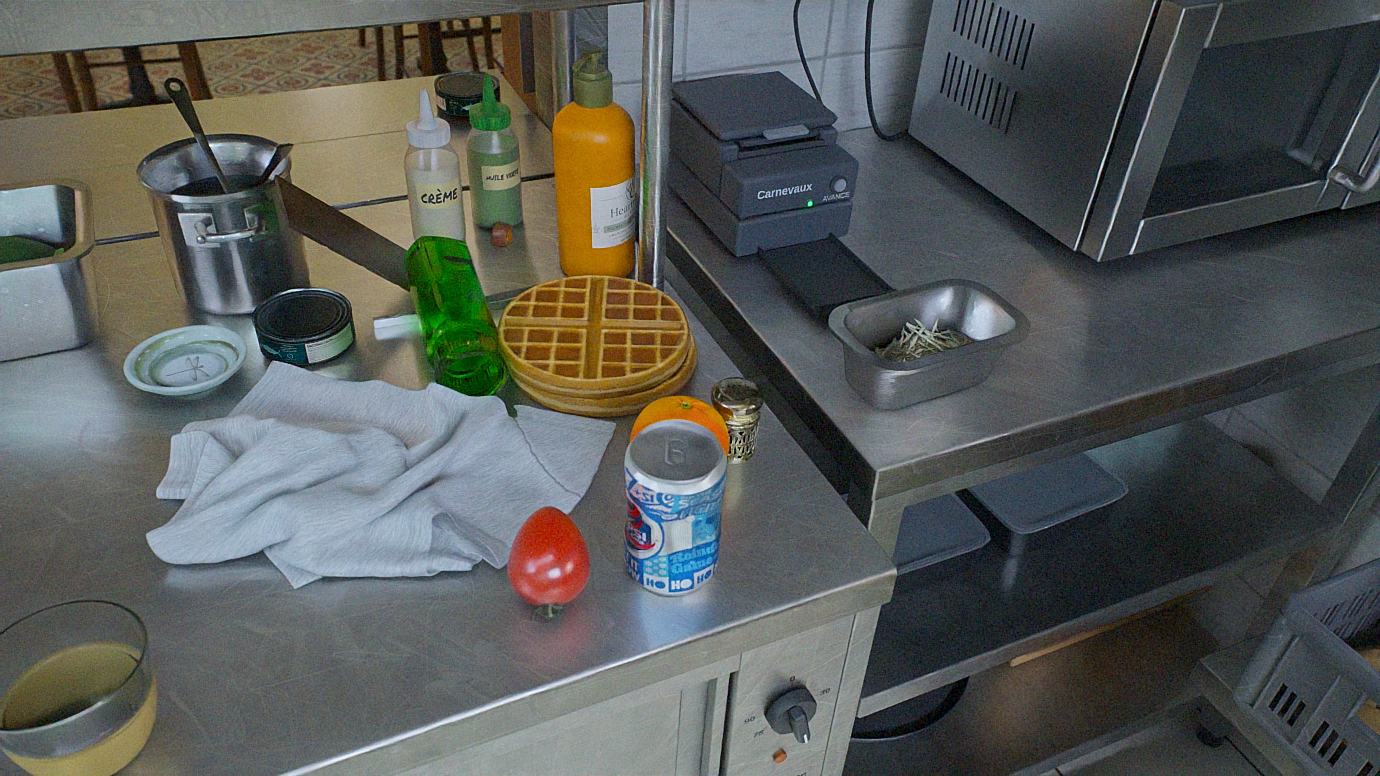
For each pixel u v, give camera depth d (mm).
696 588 761
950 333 1006
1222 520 1410
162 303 1023
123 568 760
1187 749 1738
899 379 910
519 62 1760
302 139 1311
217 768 641
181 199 927
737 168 1096
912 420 937
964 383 963
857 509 978
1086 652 1629
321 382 935
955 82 1275
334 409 906
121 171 1221
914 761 1464
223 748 652
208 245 956
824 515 836
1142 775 1696
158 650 706
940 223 1228
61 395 908
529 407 918
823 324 1051
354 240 993
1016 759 1475
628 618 745
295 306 978
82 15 718
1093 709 1548
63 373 931
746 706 834
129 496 817
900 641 1222
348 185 1224
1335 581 1099
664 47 916
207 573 760
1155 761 1717
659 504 706
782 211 1128
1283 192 1196
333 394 922
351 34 4079
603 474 861
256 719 668
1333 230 1256
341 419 896
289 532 766
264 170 977
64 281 912
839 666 860
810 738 909
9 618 722
